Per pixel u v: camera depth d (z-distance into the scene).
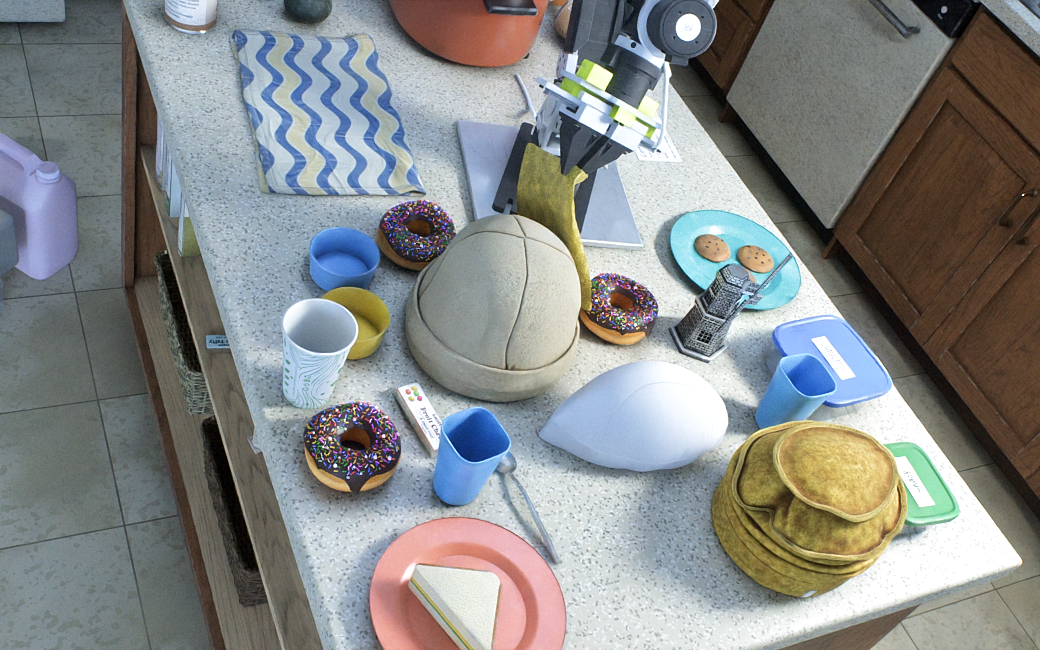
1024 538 2.630
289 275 1.310
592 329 1.365
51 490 2.041
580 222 1.491
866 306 3.074
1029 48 2.461
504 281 1.178
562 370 1.277
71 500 2.039
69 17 2.992
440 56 1.707
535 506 1.180
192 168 1.390
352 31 1.688
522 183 1.315
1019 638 2.420
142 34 1.547
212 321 1.780
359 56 1.637
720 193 1.660
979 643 2.381
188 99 1.478
